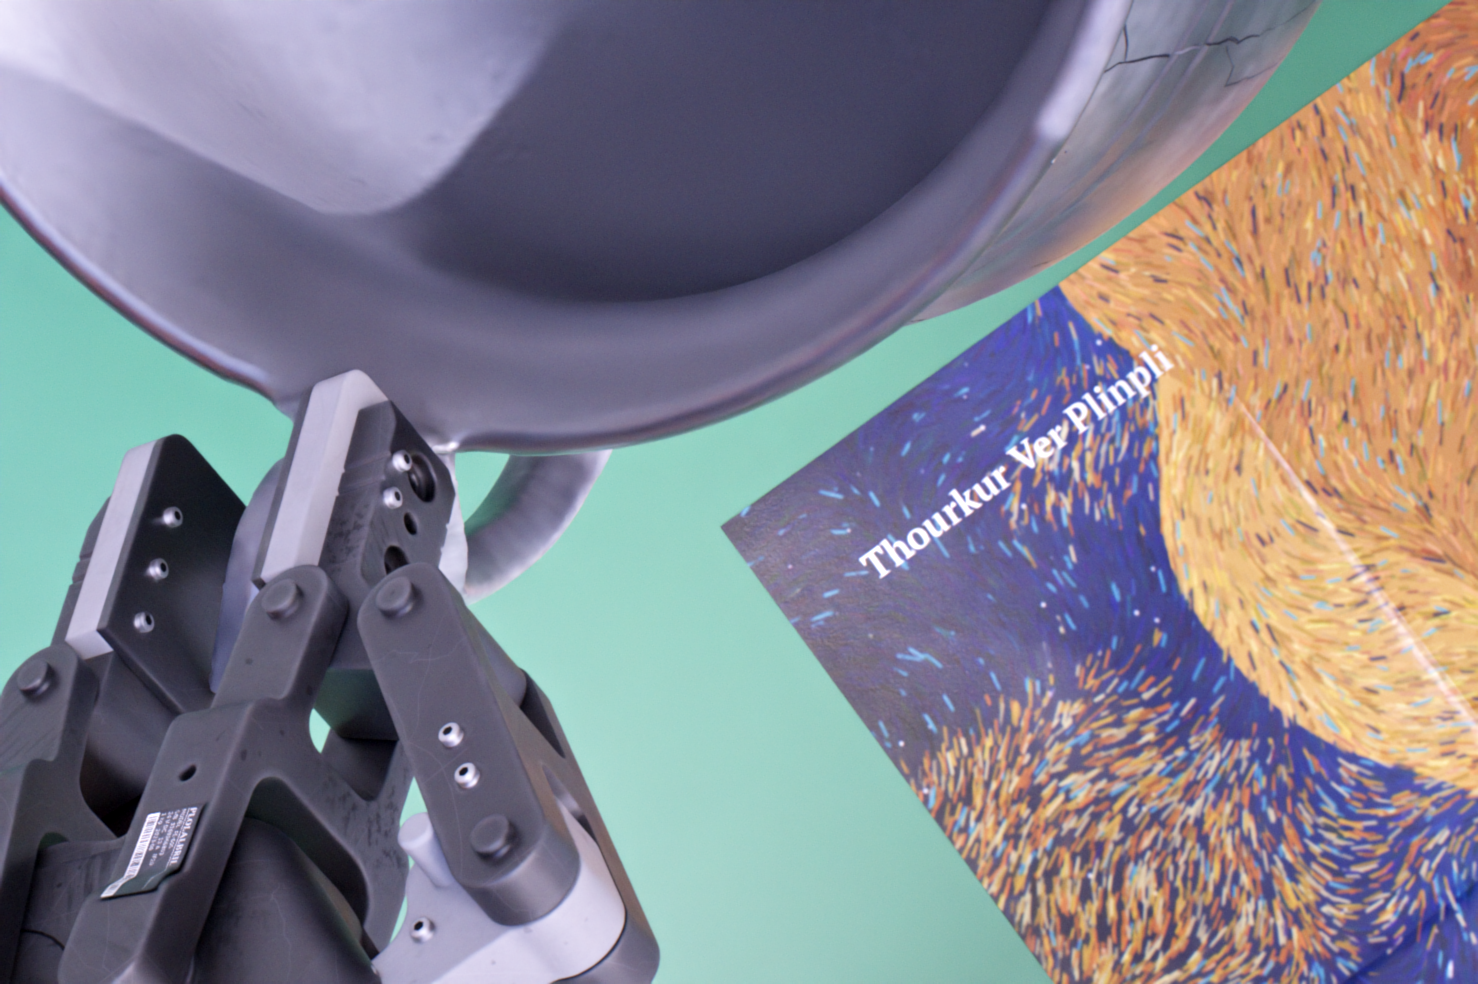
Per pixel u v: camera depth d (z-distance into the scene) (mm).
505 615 807
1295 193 825
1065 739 804
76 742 484
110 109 555
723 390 497
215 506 523
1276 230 824
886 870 799
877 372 817
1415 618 810
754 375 495
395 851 468
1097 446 815
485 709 435
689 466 813
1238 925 798
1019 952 797
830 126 604
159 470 515
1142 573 810
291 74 620
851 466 813
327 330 535
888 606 808
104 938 434
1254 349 819
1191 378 818
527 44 626
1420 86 830
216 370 534
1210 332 820
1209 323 820
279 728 456
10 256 818
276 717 456
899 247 487
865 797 802
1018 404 816
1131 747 804
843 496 812
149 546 508
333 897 446
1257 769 804
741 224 600
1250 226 824
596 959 420
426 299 541
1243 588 810
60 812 475
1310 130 828
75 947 436
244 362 532
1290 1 519
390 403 499
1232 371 818
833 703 805
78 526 809
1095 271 821
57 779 477
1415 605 810
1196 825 801
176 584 510
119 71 562
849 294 490
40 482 810
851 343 487
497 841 415
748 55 617
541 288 582
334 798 462
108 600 499
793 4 618
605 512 811
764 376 494
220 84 602
